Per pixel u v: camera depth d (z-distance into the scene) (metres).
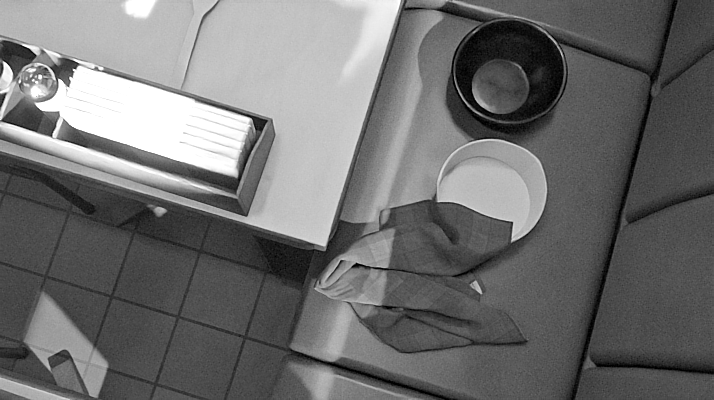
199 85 0.659
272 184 0.646
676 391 0.665
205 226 1.406
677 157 0.790
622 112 0.961
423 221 0.929
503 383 0.906
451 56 0.963
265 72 0.660
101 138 0.600
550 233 0.933
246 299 1.386
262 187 0.645
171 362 1.370
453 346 0.899
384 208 0.936
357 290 0.893
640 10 0.979
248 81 0.659
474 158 0.935
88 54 0.663
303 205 0.643
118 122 0.560
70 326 1.380
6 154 0.651
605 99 0.960
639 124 0.969
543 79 0.936
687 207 0.741
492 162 0.933
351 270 0.906
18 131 0.584
